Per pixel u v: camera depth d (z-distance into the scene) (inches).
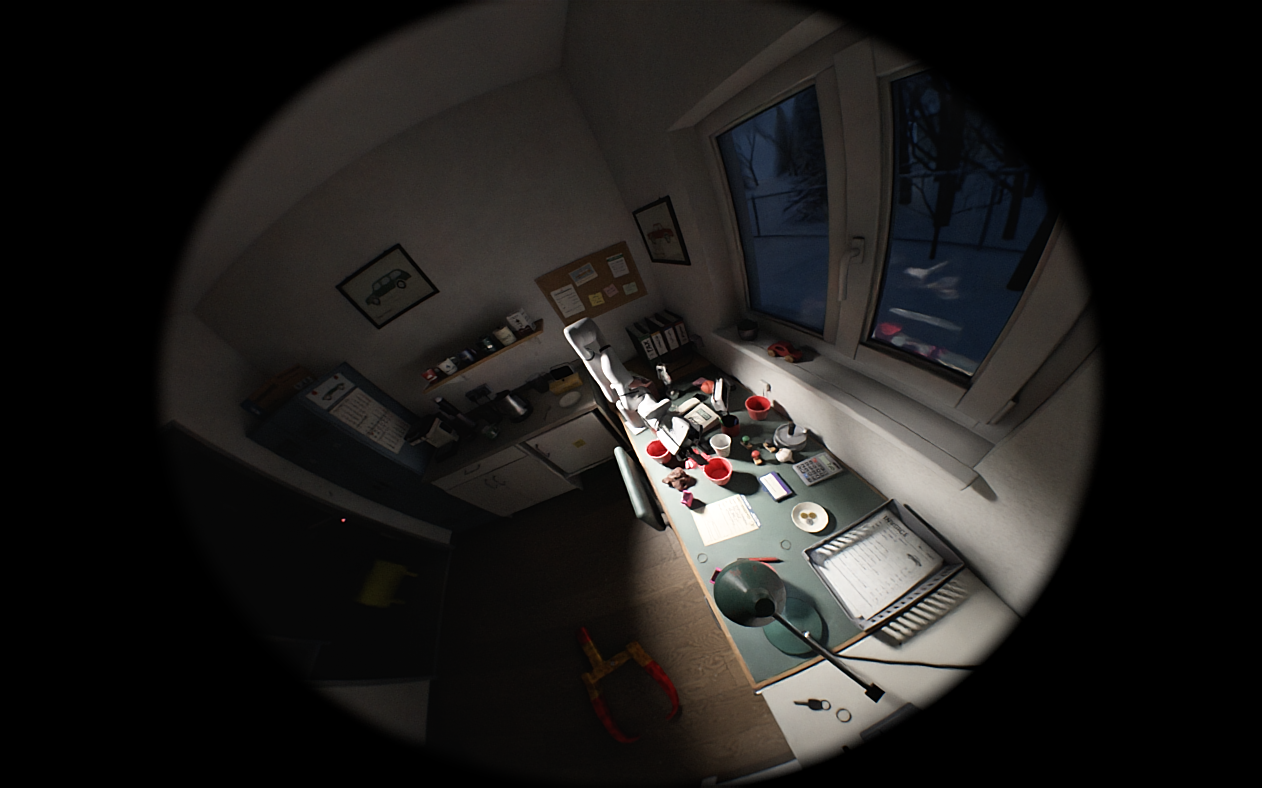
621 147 34.27
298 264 34.73
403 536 59.28
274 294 35.45
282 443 37.62
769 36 8.63
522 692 33.73
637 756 21.56
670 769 19.03
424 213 39.02
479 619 49.53
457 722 28.97
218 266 26.05
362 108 19.85
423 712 28.99
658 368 48.52
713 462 35.93
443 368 49.47
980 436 14.71
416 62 17.22
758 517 29.33
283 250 32.05
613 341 70.01
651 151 28.85
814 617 18.08
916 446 17.09
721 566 26.21
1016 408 11.39
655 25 12.88
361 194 32.75
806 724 11.24
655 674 31.29
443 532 71.30
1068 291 6.32
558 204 45.83
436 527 70.13
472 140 33.87
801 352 30.72
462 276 48.73
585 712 29.13
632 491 33.95
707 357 60.89
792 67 11.23
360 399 49.18
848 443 28.04
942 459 15.24
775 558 24.34
